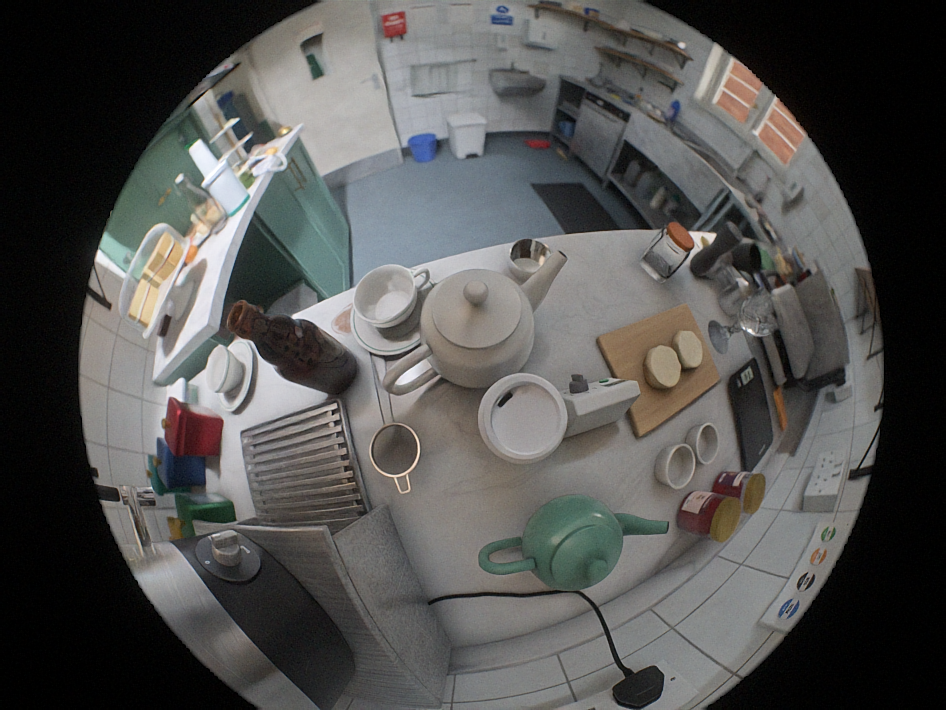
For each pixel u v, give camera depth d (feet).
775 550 0.305
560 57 2.783
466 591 0.834
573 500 0.756
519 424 0.690
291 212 2.253
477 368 0.749
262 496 0.863
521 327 0.750
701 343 1.085
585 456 0.994
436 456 0.996
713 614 0.313
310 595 0.402
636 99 2.971
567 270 1.225
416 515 0.930
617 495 0.944
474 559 0.881
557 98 4.525
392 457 0.962
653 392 1.016
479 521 0.927
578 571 0.554
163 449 0.536
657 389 1.019
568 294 1.186
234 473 0.921
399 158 5.592
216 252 1.062
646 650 0.366
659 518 0.900
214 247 1.087
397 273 1.034
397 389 0.837
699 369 1.045
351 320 1.090
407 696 0.283
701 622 0.322
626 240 1.306
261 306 2.607
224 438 0.971
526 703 0.295
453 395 1.060
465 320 0.697
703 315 1.185
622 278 1.224
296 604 0.326
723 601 0.336
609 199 5.477
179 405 0.648
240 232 1.188
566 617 0.776
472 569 0.867
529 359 1.100
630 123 3.084
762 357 1.123
